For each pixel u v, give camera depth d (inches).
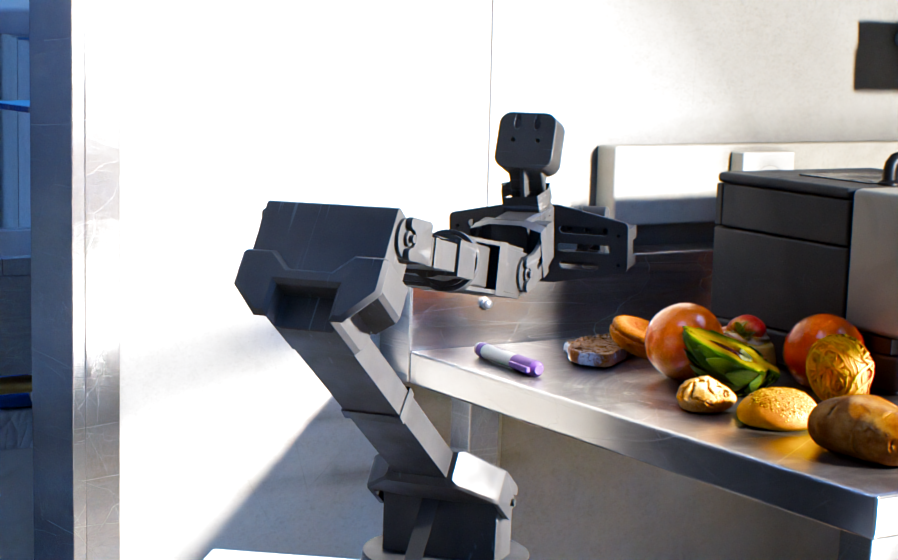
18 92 159.27
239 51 82.40
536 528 93.71
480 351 83.25
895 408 63.49
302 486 87.74
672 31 91.62
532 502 93.31
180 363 84.02
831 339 73.07
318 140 84.77
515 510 92.97
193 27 81.31
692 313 77.38
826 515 61.99
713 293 84.77
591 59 89.96
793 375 76.12
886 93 98.11
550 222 58.09
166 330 83.45
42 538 86.95
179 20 80.99
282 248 46.45
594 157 91.05
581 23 89.35
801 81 95.54
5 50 161.38
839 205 77.02
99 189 80.77
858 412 63.86
